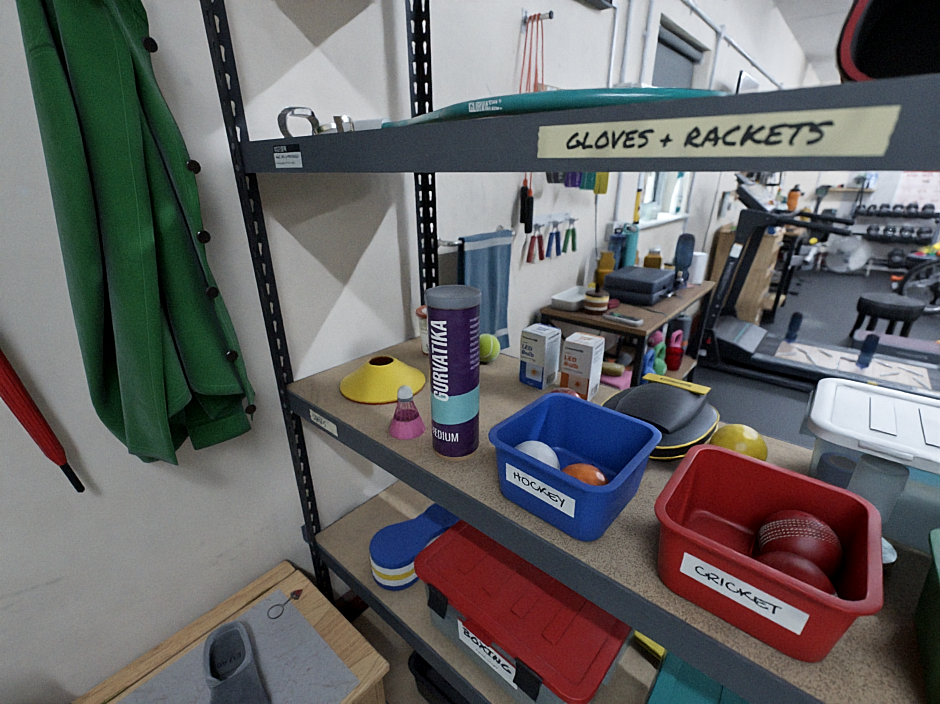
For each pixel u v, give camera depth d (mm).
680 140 303
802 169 267
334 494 1154
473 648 763
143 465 787
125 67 523
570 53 1462
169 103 686
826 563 430
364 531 1084
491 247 1283
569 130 352
